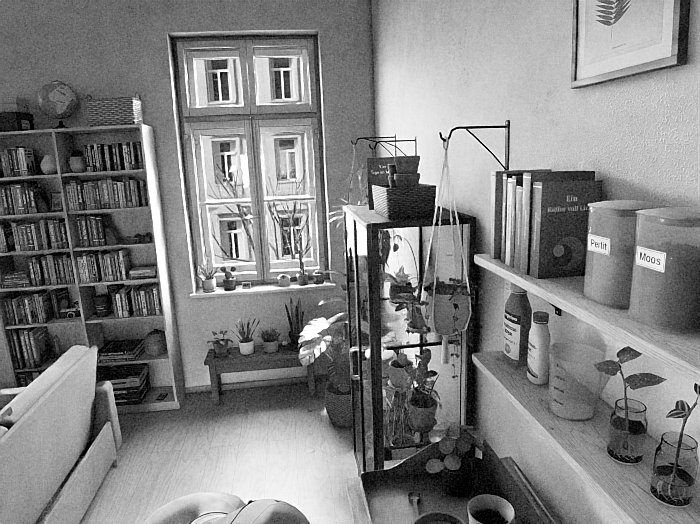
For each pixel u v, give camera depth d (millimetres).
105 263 3338
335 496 2627
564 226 1028
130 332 3712
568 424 1006
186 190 3715
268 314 3867
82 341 3674
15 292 3475
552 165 1255
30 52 3221
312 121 3706
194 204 3716
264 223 3823
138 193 3289
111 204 3260
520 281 1066
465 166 1876
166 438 3248
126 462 2984
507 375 1248
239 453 3057
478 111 1709
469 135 1811
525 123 1380
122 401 3533
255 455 3031
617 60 947
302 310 3899
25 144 3317
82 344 3679
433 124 2237
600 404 1079
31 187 3186
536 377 1184
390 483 1447
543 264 1041
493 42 1542
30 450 1974
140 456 3046
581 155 1125
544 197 1008
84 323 3370
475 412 1944
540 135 1303
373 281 1728
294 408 3603
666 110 852
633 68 898
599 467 860
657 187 892
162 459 3010
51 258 3278
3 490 1767
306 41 3575
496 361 1336
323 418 3447
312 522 2437
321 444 3128
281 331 3912
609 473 841
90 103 3097
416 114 2508
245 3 3353
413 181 1773
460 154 1920
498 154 1575
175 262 3676
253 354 3696
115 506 2582
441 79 2077
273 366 3708
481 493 1383
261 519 633
